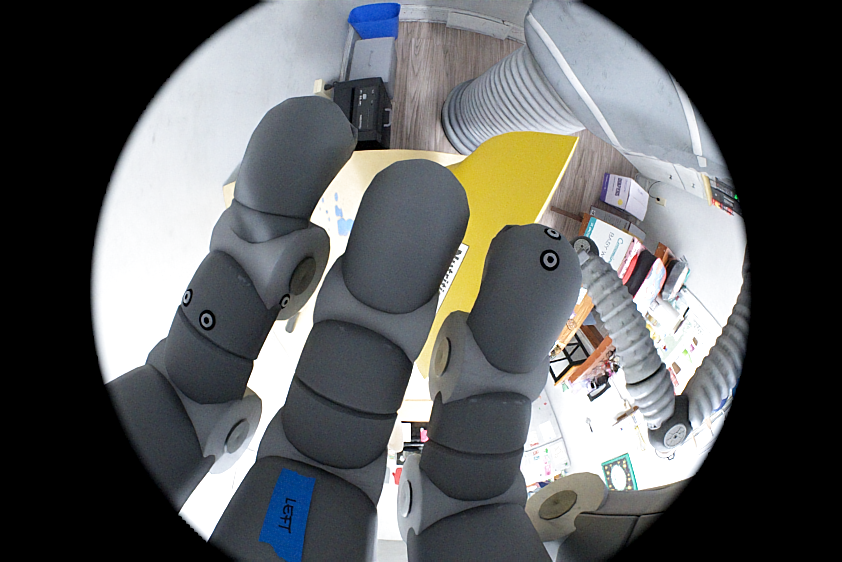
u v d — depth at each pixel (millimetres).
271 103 231
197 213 166
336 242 323
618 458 570
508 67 224
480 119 524
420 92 673
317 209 283
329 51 275
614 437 787
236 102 122
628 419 686
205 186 165
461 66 538
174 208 101
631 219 963
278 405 443
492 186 79
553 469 1180
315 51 215
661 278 390
